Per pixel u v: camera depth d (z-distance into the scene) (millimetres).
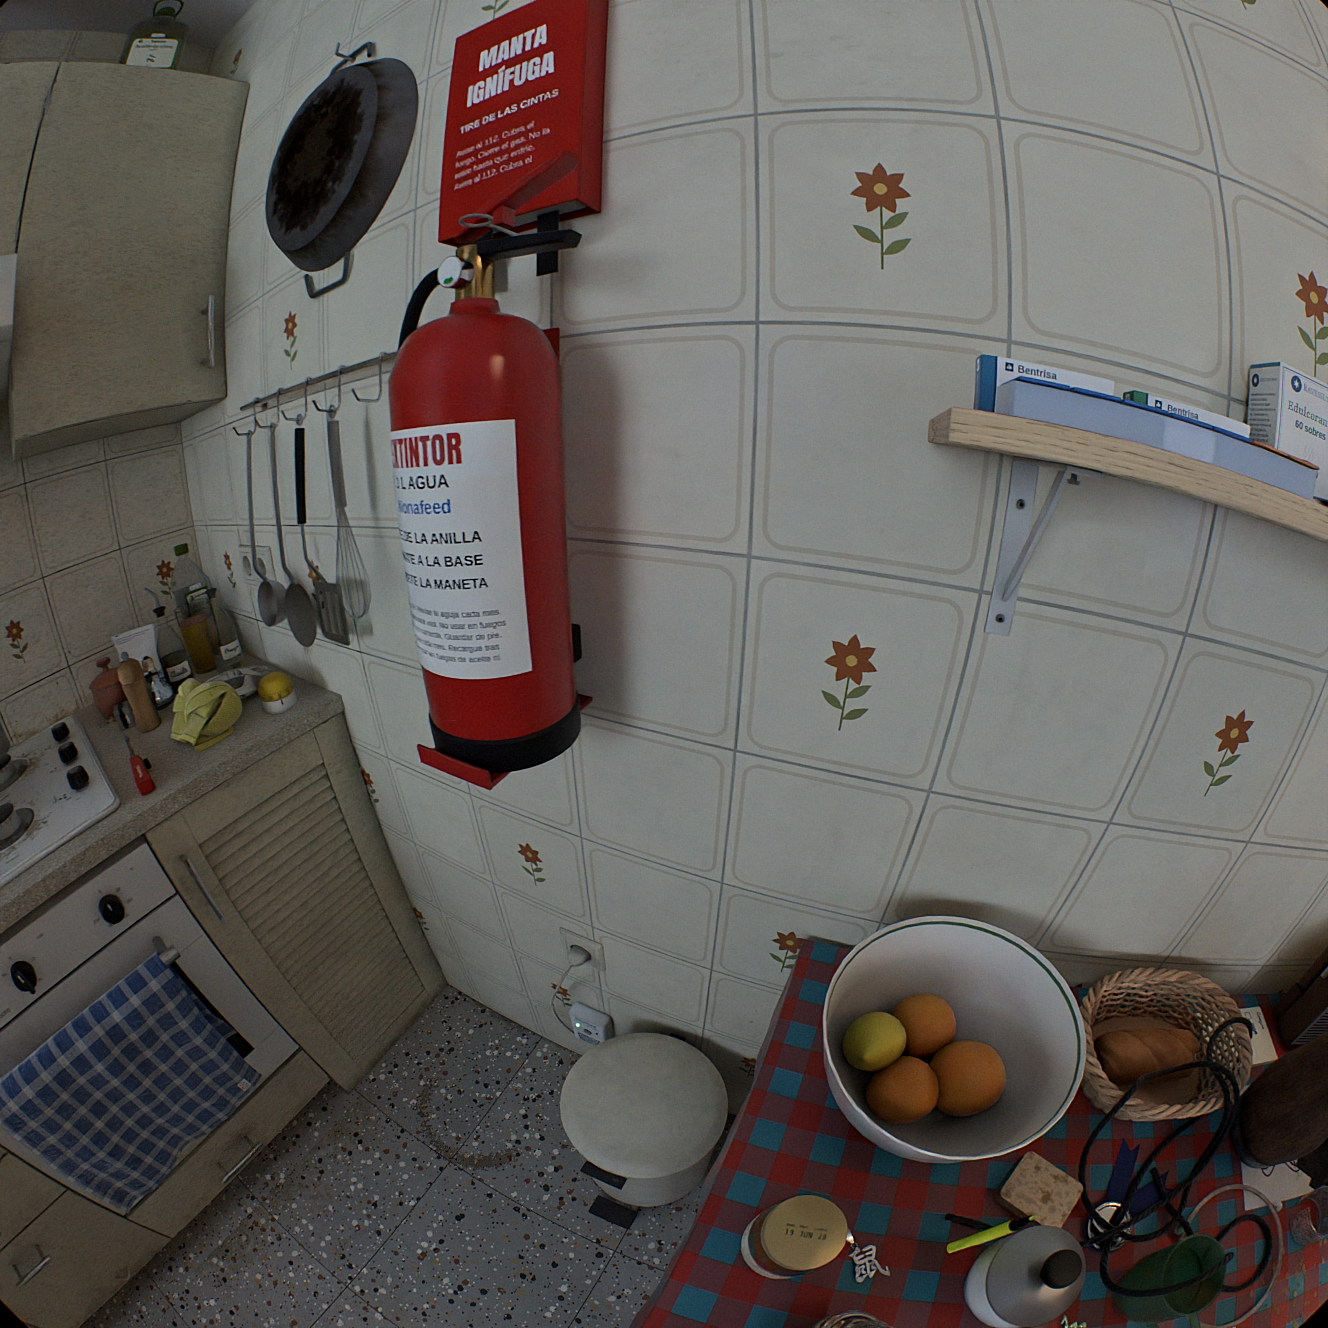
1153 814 369
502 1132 843
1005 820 442
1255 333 196
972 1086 328
